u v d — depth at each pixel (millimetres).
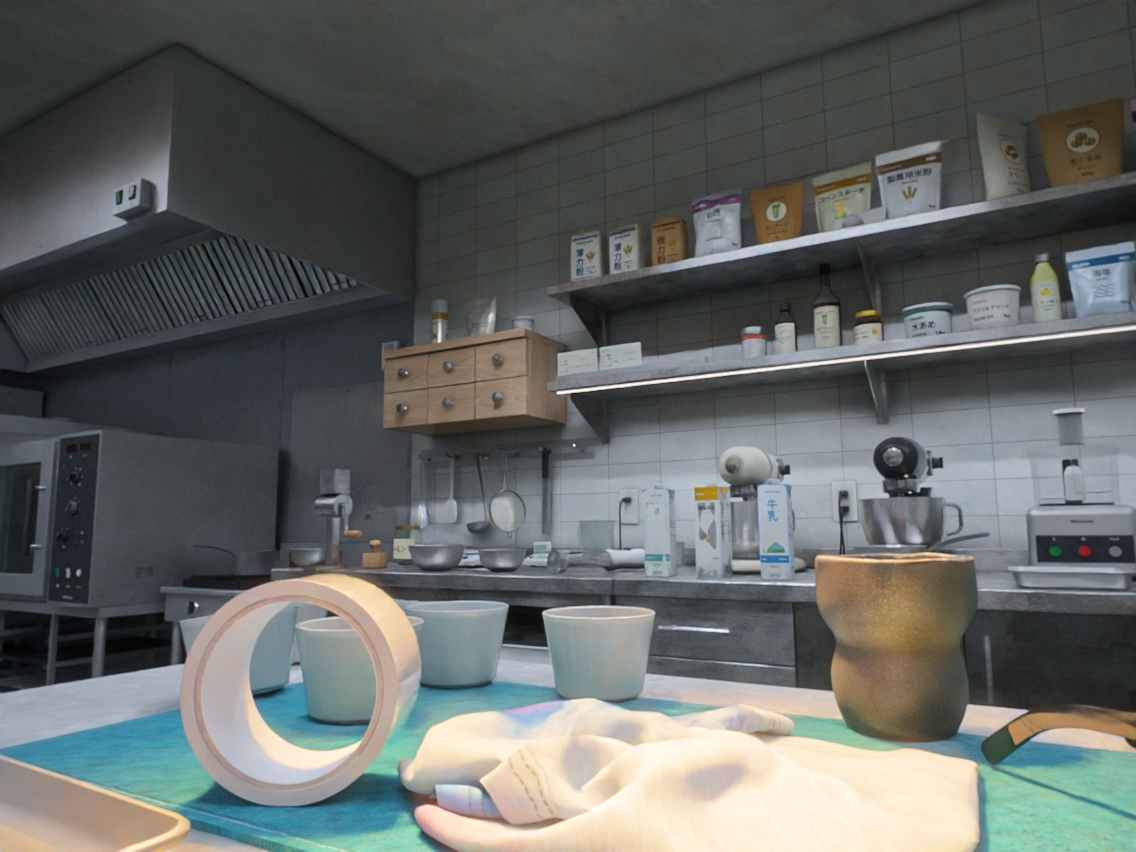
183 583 3049
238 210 2558
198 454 3216
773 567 1783
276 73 2573
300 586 334
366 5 2244
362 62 2516
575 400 2568
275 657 541
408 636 365
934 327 2059
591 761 308
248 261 3484
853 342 2341
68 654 3320
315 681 459
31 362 4643
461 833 270
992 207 1930
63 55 2467
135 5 2236
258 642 532
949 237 2105
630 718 331
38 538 3036
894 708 413
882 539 1852
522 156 3069
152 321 3984
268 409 3696
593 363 2506
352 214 3009
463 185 3213
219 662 343
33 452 3128
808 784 270
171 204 2352
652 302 2686
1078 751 395
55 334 4415
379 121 2879
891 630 414
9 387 4610
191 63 2446
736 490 2084
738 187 2585
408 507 3176
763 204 2386
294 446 3571
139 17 2288
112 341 4215
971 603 417
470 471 3035
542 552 2567
